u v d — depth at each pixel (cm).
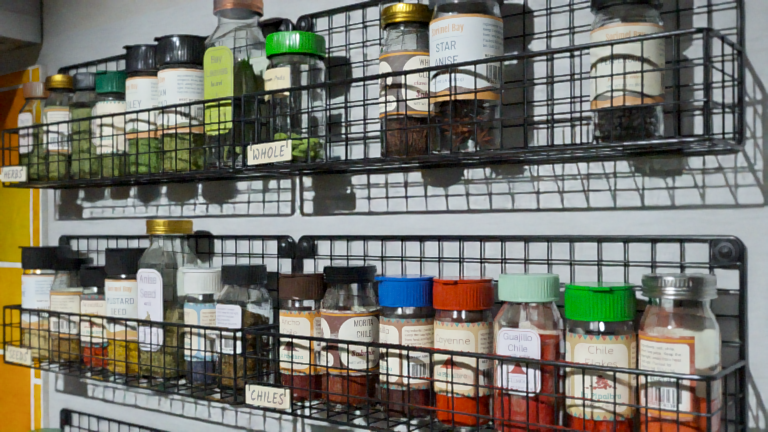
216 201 80.8
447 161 61.3
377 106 68.9
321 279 67.0
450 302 57.9
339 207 71.4
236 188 79.1
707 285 48.4
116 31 90.6
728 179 52.0
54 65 98.0
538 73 60.0
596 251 57.3
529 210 60.4
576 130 58.2
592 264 57.5
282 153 64.4
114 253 80.0
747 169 51.4
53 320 86.5
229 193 79.7
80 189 94.8
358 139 69.3
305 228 73.8
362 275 64.0
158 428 86.3
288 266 75.0
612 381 50.4
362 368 63.7
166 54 74.7
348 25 69.9
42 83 90.3
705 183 52.9
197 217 82.5
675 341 48.1
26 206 99.8
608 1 50.4
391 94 60.3
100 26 92.4
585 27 57.8
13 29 96.3
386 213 68.3
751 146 51.2
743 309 51.0
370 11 69.3
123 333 79.8
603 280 57.0
